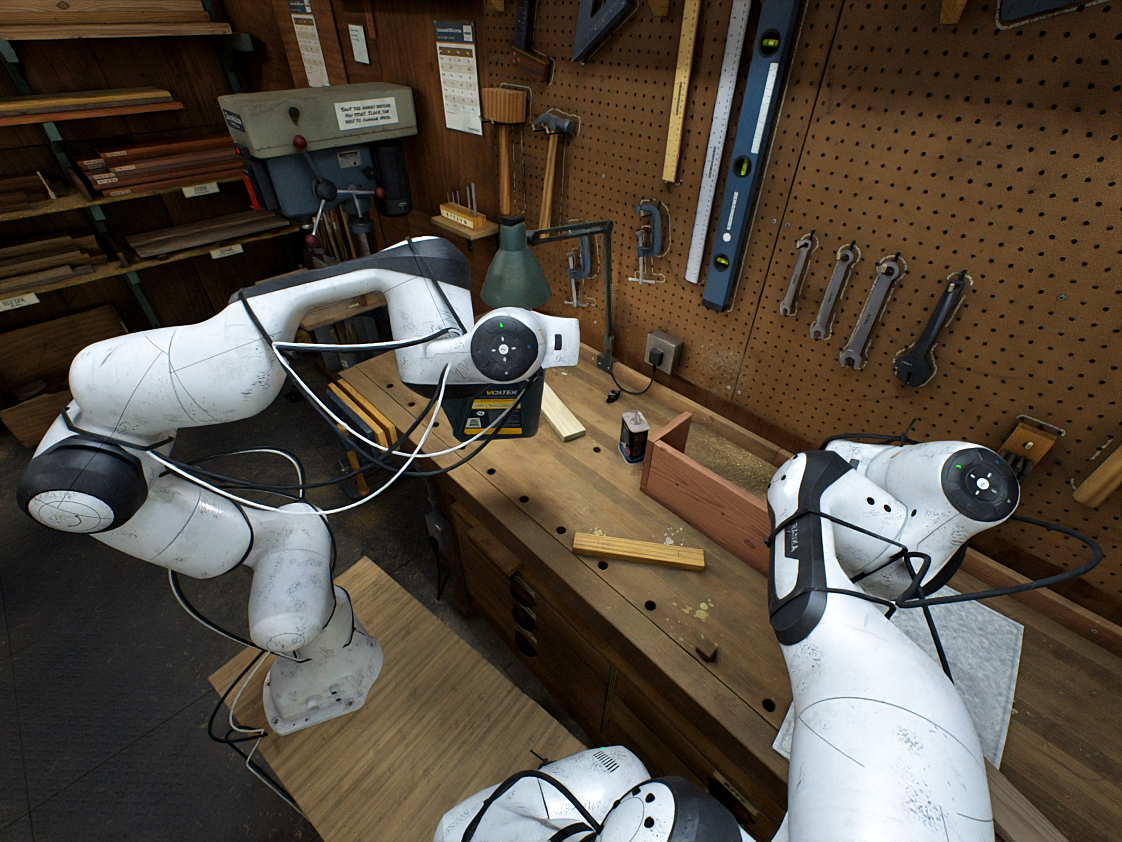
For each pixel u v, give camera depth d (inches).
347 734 36.97
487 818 20.55
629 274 52.90
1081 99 25.90
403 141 74.32
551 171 52.54
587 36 43.25
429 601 75.40
